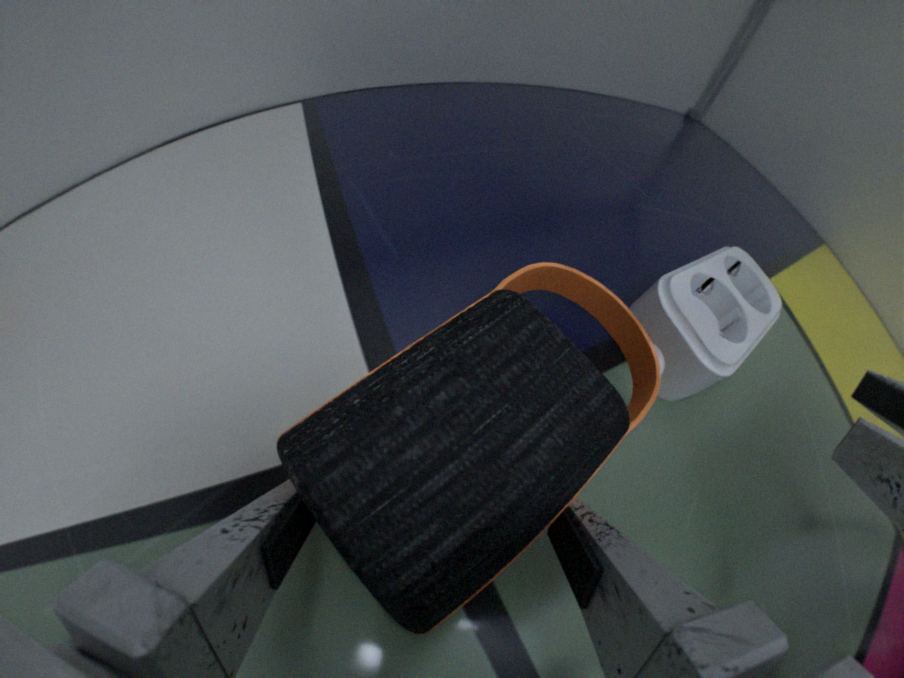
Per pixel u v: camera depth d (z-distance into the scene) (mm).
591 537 67
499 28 240
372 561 61
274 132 208
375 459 72
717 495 113
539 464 76
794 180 315
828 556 96
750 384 145
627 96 366
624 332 124
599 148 248
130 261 135
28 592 51
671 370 118
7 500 63
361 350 128
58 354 102
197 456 98
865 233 237
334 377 121
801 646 73
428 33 227
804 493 115
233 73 186
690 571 96
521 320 95
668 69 327
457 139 217
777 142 314
